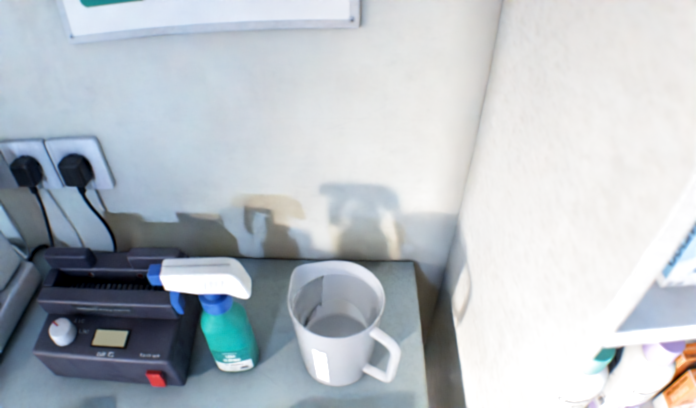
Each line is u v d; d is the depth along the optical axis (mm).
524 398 324
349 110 484
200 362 522
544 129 310
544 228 310
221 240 635
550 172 301
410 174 542
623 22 198
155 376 457
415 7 402
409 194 564
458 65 441
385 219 595
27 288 569
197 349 536
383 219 595
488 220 450
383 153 522
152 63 447
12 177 552
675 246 182
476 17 404
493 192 435
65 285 514
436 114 483
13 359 506
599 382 373
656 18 170
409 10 404
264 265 643
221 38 429
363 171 541
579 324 249
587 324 239
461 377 527
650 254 186
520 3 343
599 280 229
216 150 526
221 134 510
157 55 441
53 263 497
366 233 615
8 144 512
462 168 532
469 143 507
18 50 430
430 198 567
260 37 428
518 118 363
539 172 320
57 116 493
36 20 407
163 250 497
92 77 457
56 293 475
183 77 459
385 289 609
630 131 200
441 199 568
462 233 559
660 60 171
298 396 491
